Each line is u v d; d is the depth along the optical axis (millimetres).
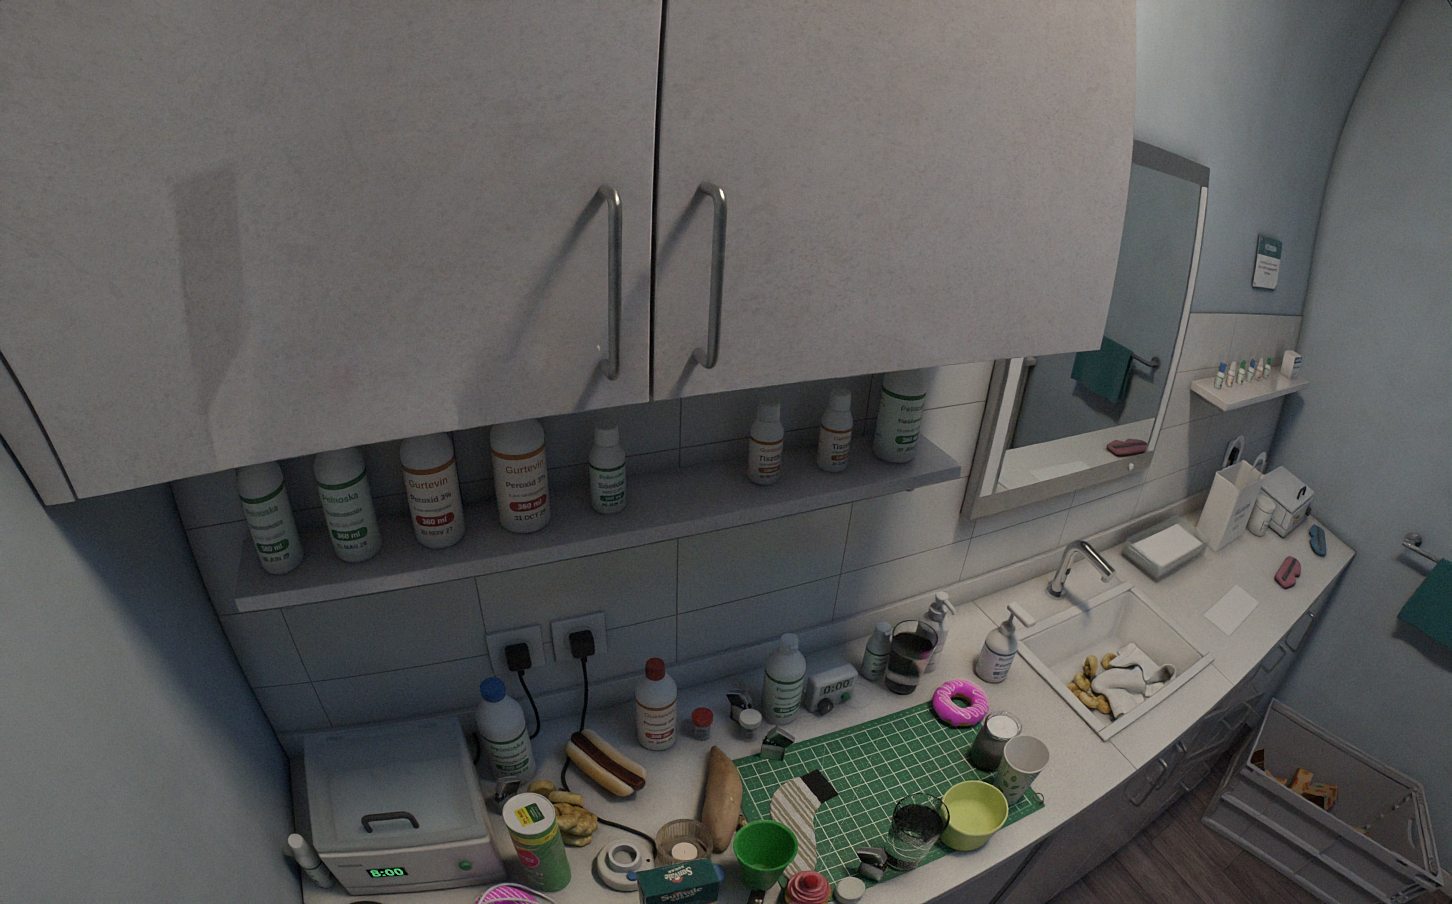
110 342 381
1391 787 1502
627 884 865
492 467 909
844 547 1248
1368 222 1454
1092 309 802
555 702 1136
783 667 1121
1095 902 1567
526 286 529
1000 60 591
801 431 1089
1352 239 1512
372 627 938
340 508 746
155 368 411
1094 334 824
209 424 456
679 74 495
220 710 717
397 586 786
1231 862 1571
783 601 1249
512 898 800
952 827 931
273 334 455
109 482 422
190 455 457
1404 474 1468
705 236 570
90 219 338
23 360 354
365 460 828
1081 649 1500
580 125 486
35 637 374
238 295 427
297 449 504
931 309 699
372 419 523
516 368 557
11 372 357
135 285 374
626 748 1115
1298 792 1648
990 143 633
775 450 976
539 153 484
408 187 455
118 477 425
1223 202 1305
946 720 1175
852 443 1122
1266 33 1126
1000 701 1234
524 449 814
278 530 723
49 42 293
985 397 1222
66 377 372
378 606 928
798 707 1183
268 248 424
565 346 566
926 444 1135
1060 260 742
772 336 640
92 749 405
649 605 1129
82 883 370
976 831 972
